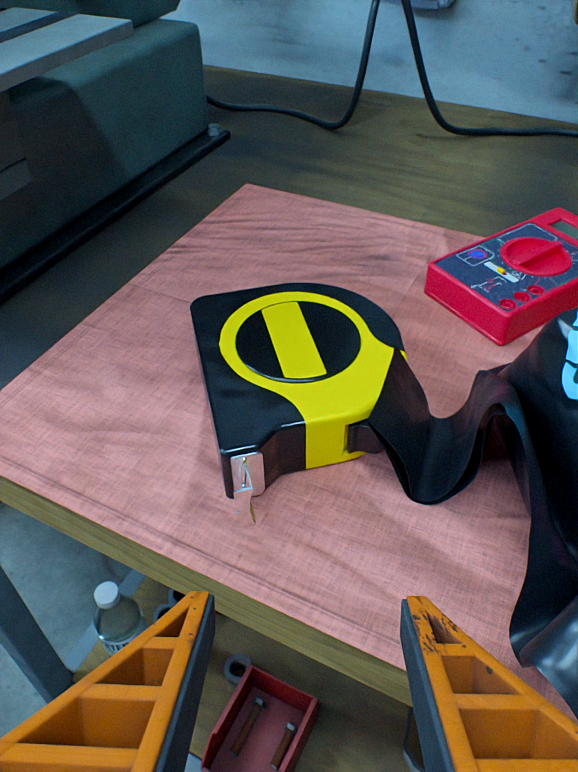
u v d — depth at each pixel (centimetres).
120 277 44.6
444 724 9.3
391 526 29.2
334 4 68.0
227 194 53.4
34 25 35.2
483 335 39.1
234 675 93.6
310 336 33.3
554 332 27.1
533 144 59.9
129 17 52.2
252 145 60.6
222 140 60.7
